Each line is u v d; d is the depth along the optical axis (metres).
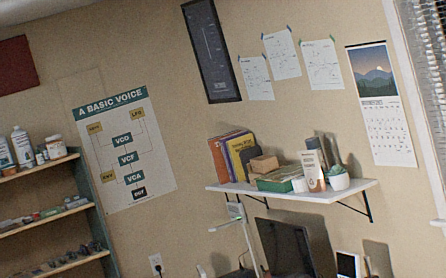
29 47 5.064
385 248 4.084
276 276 4.756
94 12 5.254
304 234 4.304
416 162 3.680
